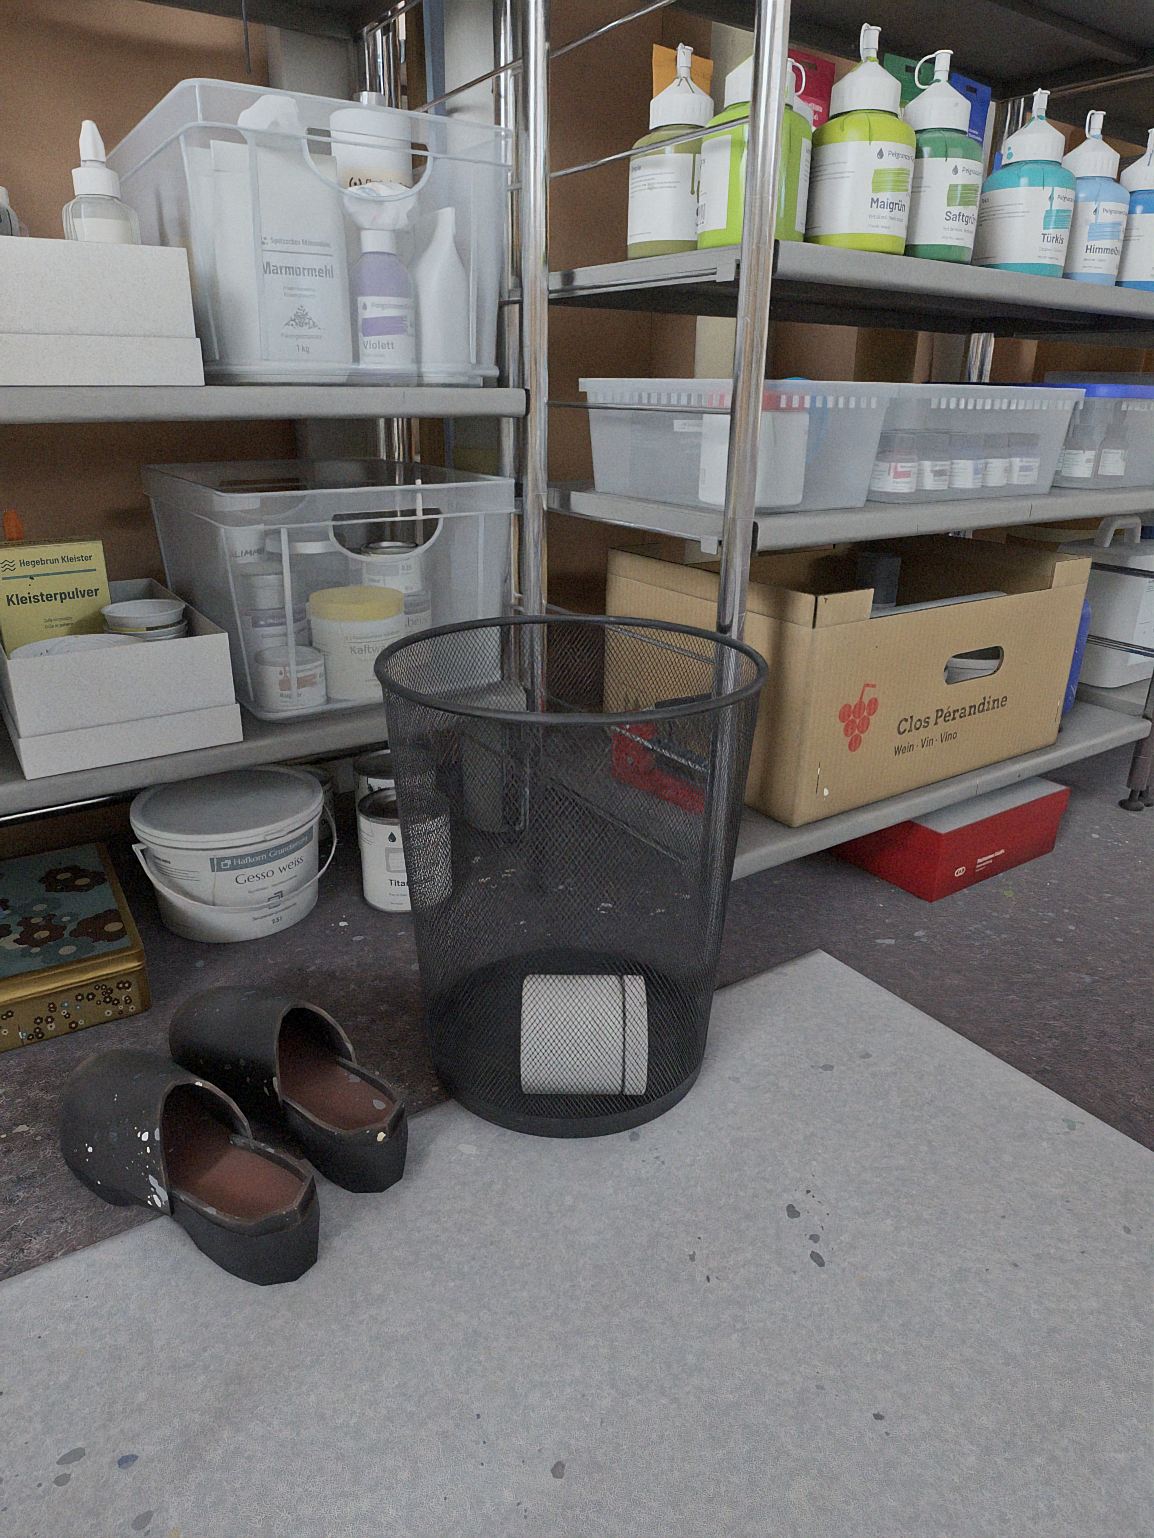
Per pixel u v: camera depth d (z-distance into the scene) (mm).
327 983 948
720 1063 839
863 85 761
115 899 958
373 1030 880
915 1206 692
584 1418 545
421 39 1161
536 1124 749
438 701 630
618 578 1135
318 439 1218
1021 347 2005
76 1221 672
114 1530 485
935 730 1058
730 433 768
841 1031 883
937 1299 619
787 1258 650
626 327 1471
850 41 1151
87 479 1131
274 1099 726
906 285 811
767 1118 776
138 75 1037
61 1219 673
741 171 755
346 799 1368
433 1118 772
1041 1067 841
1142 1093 810
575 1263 644
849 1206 692
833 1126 768
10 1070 819
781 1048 859
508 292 1002
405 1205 689
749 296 726
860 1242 662
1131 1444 527
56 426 1097
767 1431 539
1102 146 974
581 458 1497
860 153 764
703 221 790
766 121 684
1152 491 1137
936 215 824
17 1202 686
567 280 950
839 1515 497
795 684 931
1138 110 1414
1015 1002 931
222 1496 502
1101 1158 736
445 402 878
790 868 1188
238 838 961
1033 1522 493
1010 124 1329
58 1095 792
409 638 789
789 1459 524
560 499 1032
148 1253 645
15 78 980
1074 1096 806
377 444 1234
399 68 1193
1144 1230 672
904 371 1450
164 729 832
